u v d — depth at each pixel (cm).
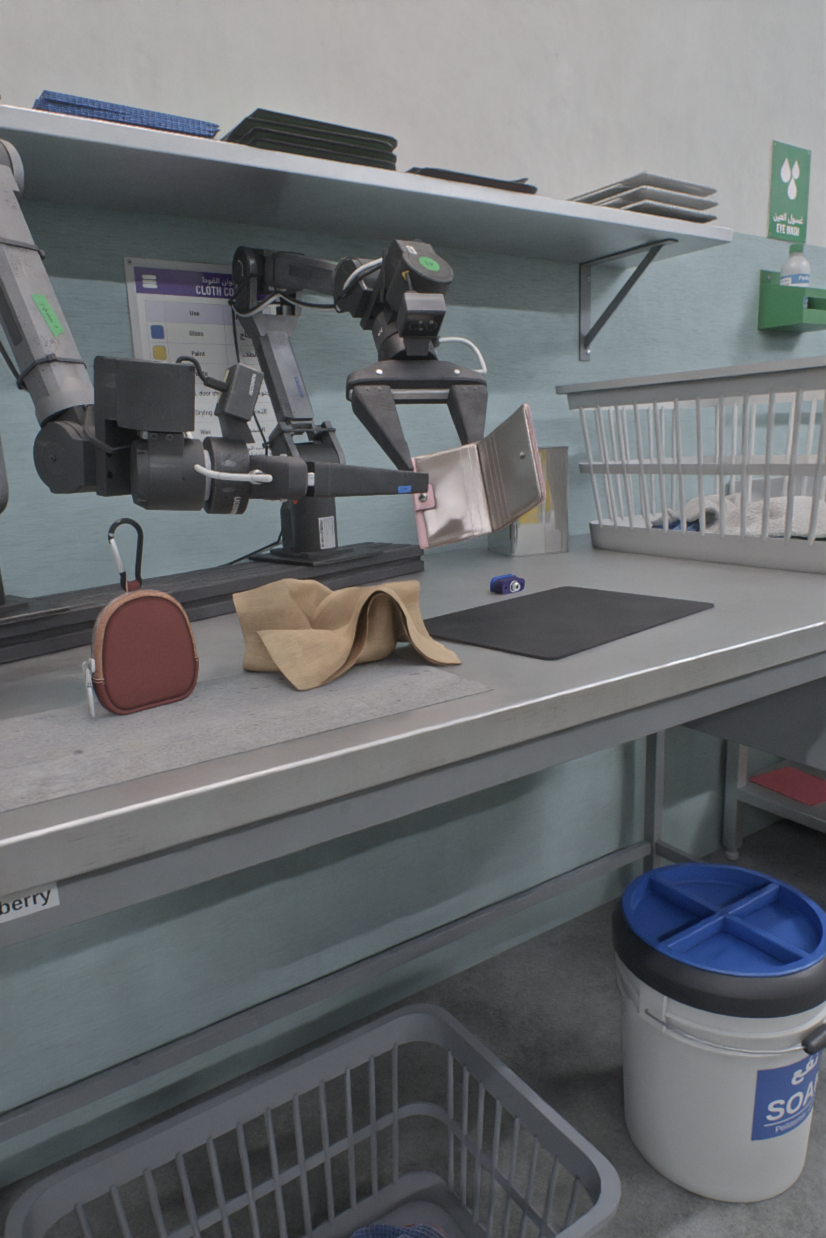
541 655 73.3
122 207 108.5
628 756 187.5
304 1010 148.6
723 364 183.4
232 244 118.8
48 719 61.6
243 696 65.4
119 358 61.7
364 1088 139.2
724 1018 107.8
